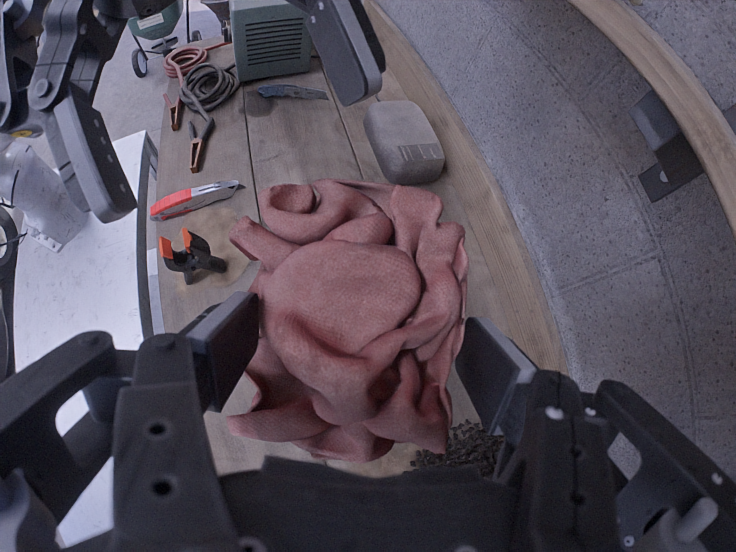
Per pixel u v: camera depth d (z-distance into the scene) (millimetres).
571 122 289
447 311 93
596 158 273
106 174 57
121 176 68
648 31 58
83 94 52
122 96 1454
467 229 507
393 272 88
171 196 388
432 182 524
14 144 250
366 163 511
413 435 77
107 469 344
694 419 175
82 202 55
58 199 379
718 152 52
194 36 1426
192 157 441
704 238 164
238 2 358
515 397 64
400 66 567
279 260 102
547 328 380
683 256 192
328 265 84
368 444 94
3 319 798
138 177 524
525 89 337
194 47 509
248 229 99
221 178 454
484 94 420
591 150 276
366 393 73
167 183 434
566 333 386
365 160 512
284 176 475
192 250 314
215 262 382
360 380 71
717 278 154
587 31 206
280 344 78
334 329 88
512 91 362
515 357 70
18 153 254
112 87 1466
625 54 74
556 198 354
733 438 117
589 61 225
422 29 498
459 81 466
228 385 72
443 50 468
